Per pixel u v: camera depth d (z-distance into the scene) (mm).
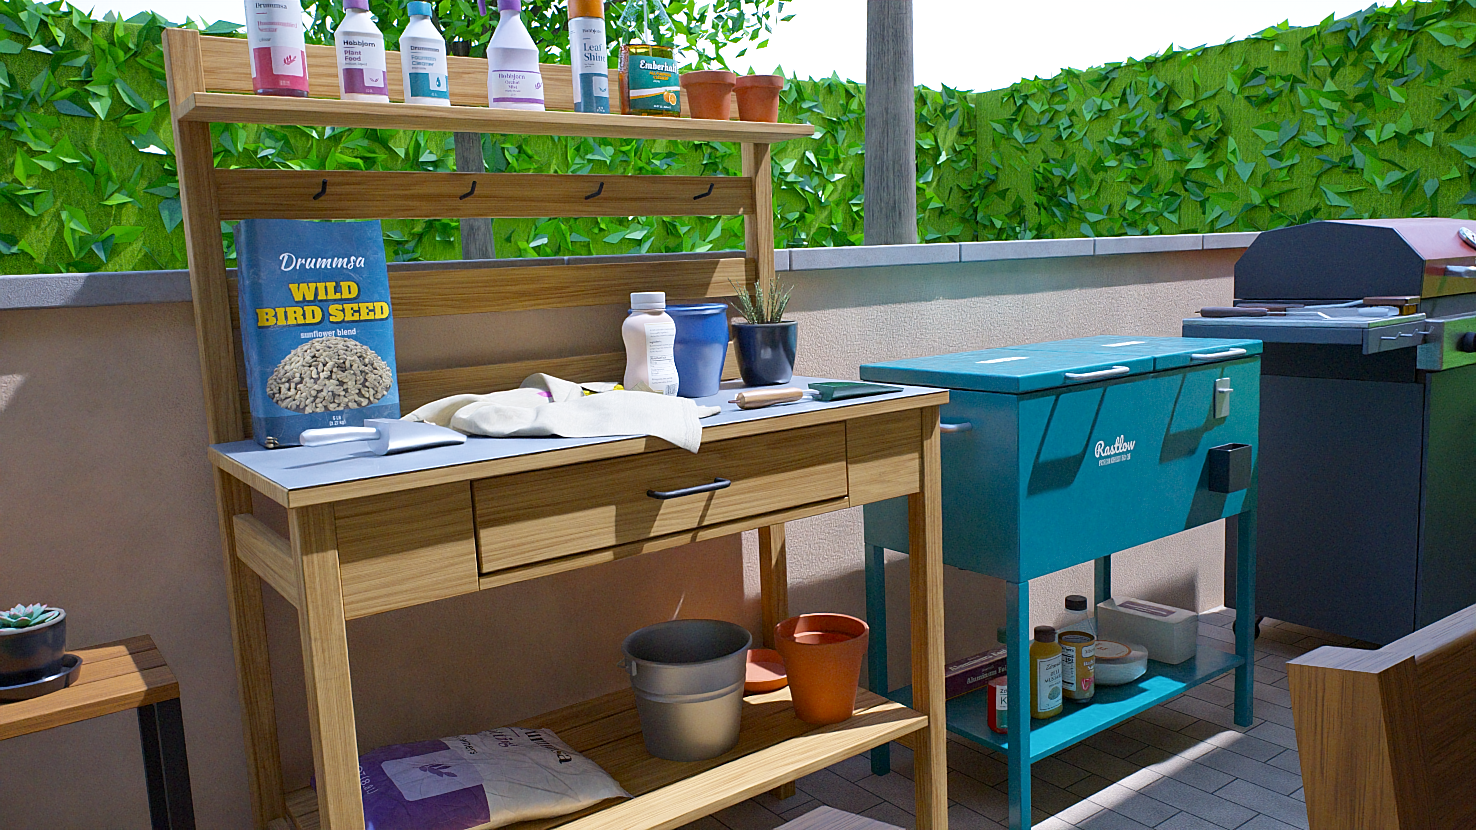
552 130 1698
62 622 1267
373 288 1477
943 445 2004
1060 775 2239
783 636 1855
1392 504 2551
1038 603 2724
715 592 2115
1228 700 2570
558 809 1506
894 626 2422
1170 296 2951
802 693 1783
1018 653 1919
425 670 1775
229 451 1426
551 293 1794
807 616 1886
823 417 1590
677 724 1657
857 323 2276
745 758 1677
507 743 1609
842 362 2261
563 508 1363
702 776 1624
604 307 1914
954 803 2144
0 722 1166
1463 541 2644
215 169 1479
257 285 1394
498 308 1741
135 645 1397
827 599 2294
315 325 1434
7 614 1252
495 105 1619
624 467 1411
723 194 1982
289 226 1405
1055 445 1927
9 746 1440
